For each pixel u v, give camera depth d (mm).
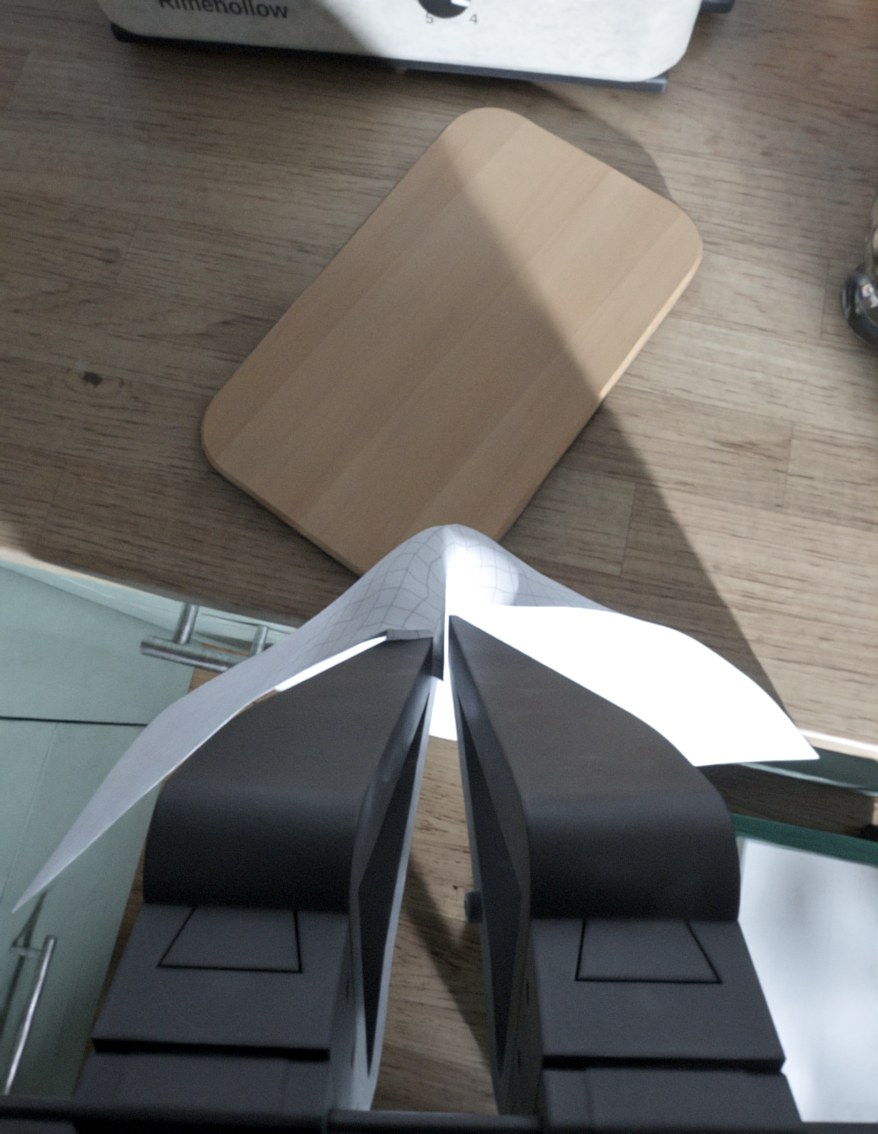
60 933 874
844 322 338
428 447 318
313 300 336
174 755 189
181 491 330
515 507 310
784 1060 58
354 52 361
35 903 804
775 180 356
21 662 693
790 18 378
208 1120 55
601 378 322
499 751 84
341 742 84
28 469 335
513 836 77
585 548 318
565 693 100
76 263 359
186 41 374
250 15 347
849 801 1145
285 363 329
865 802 1144
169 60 385
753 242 349
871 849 939
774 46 374
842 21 376
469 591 165
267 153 369
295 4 338
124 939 1135
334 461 318
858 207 351
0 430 340
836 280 343
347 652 303
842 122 362
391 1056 1086
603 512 321
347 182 364
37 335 351
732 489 322
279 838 69
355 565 307
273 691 1214
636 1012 61
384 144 368
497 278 335
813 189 354
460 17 332
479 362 326
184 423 338
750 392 332
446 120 370
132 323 350
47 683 742
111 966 1126
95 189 368
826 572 312
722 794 1154
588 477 325
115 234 362
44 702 744
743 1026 60
